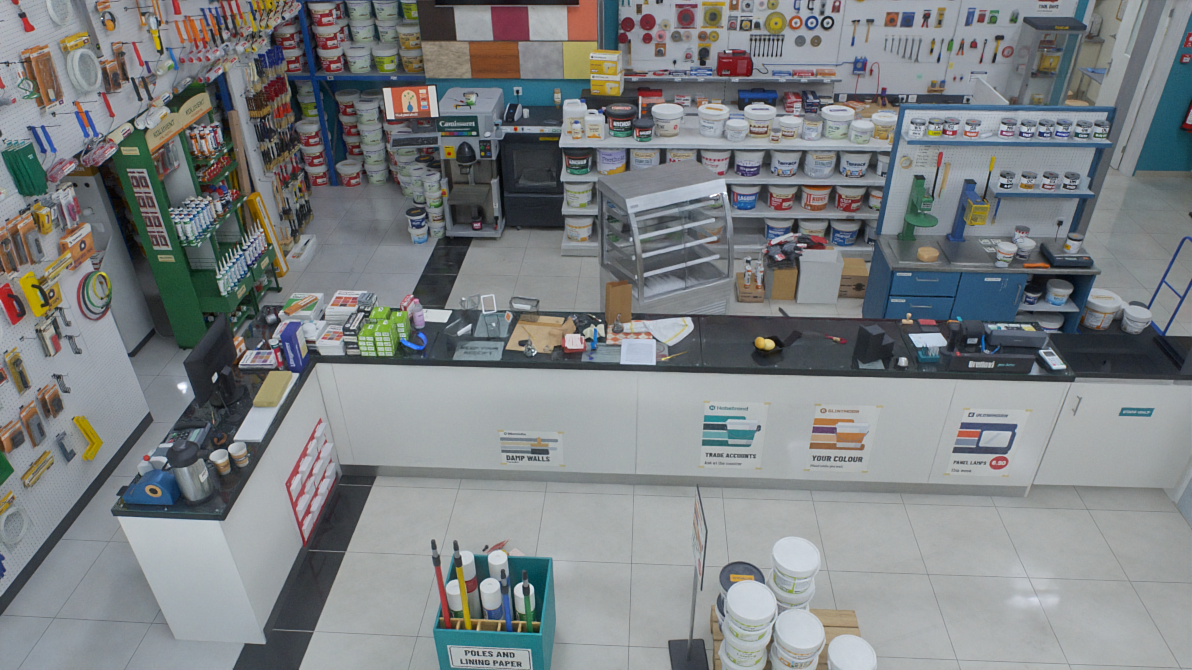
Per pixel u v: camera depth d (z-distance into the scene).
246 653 4.602
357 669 4.512
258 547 4.544
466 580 4.320
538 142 8.446
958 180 6.597
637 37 9.419
